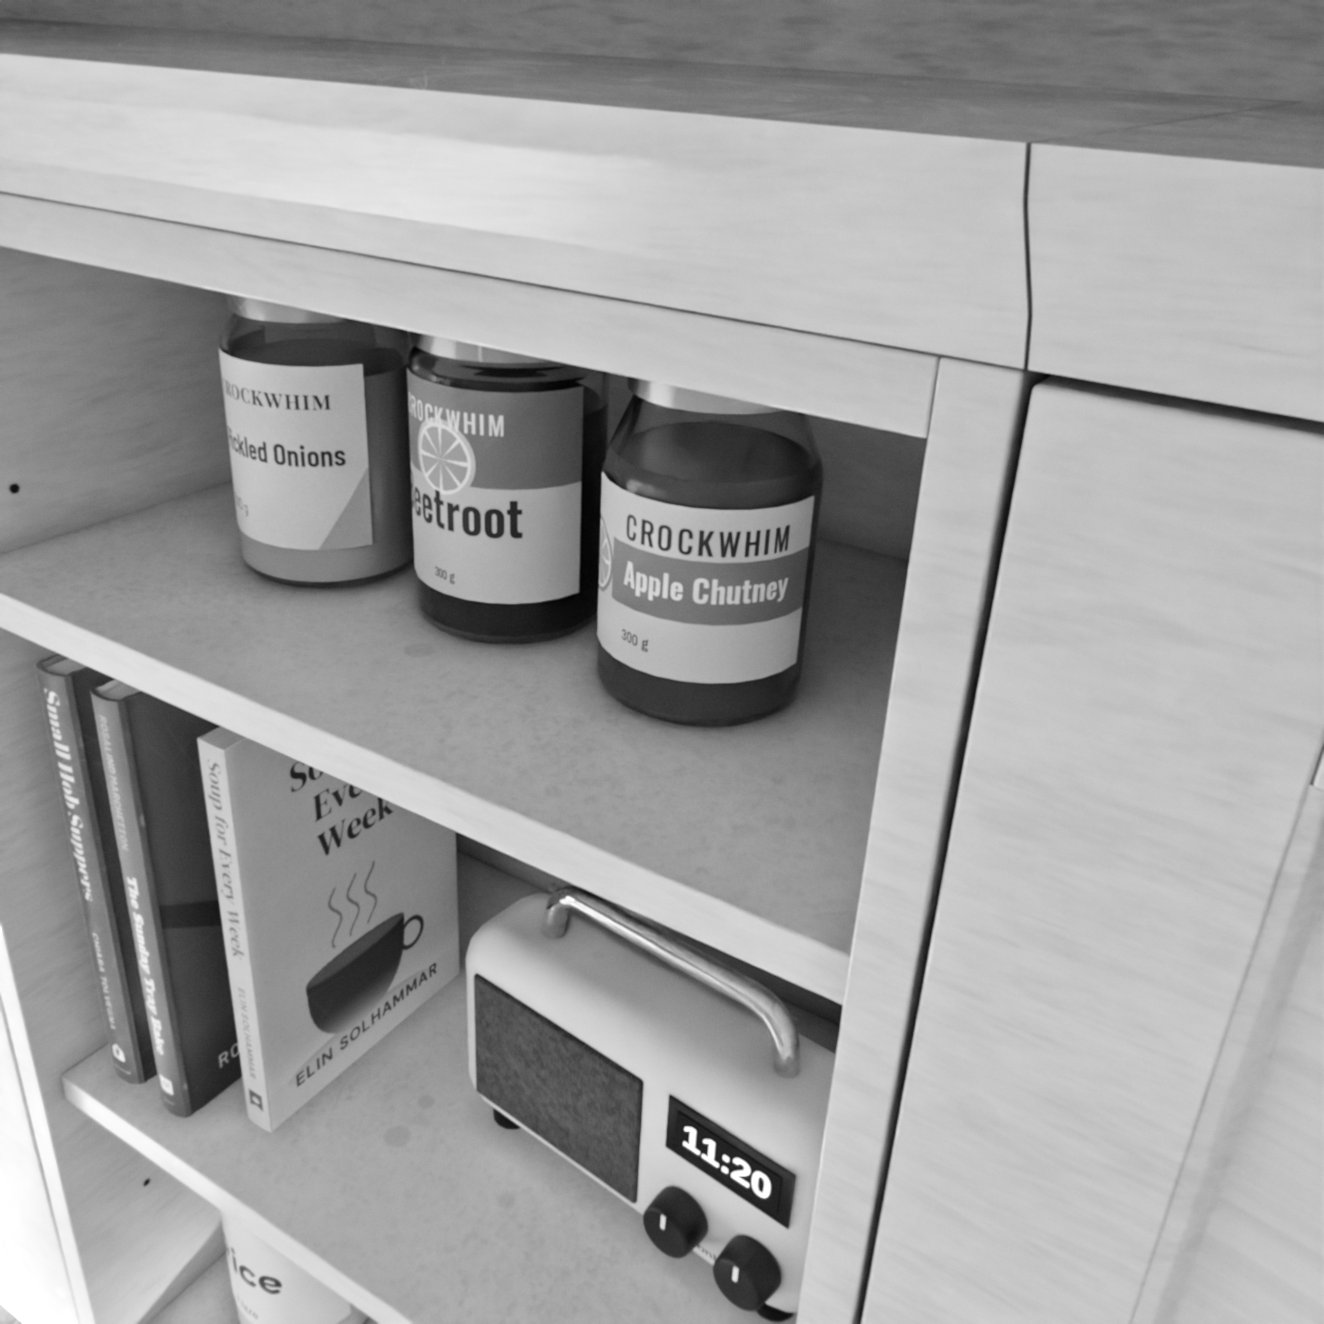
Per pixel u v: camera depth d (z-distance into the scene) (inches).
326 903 25.49
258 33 29.49
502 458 18.61
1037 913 11.73
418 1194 24.84
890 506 24.11
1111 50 20.01
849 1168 14.29
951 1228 13.76
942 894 12.24
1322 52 18.53
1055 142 8.67
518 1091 24.74
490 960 24.24
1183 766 10.45
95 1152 28.73
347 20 27.95
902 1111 13.55
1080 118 11.65
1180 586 9.93
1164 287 8.82
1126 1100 11.93
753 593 17.10
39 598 21.00
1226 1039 11.16
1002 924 11.98
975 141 8.68
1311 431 9.12
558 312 12.24
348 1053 27.60
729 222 10.41
